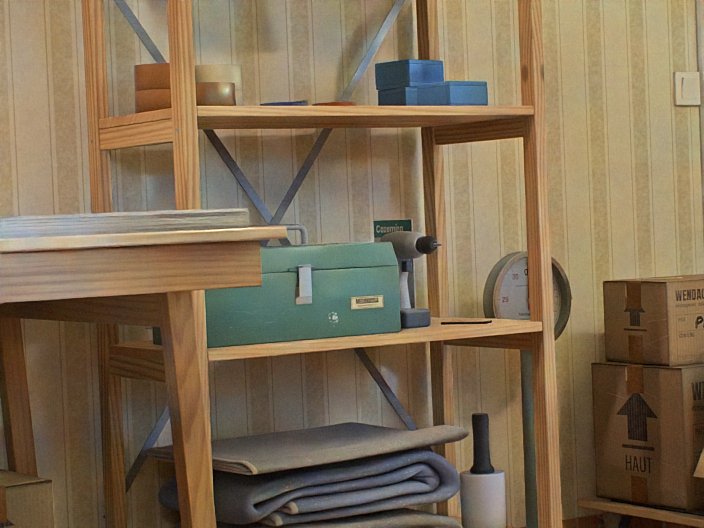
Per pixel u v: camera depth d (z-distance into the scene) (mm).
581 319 4054
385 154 3753
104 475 3342
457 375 3858
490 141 3909
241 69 3372
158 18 3455
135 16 3391
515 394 3947
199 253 2607
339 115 3195
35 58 3313
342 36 3693
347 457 3167
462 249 3866
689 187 4242
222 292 3122
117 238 2501
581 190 4054
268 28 3593
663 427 3760
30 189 3307
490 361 3908
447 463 3311
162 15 3460
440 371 3744
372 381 3734
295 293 3198
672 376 3732
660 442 3769
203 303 3038
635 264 4146
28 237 2483
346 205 3698
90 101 3313
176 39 3022
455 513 3758
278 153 3606
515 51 3948
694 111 4251
